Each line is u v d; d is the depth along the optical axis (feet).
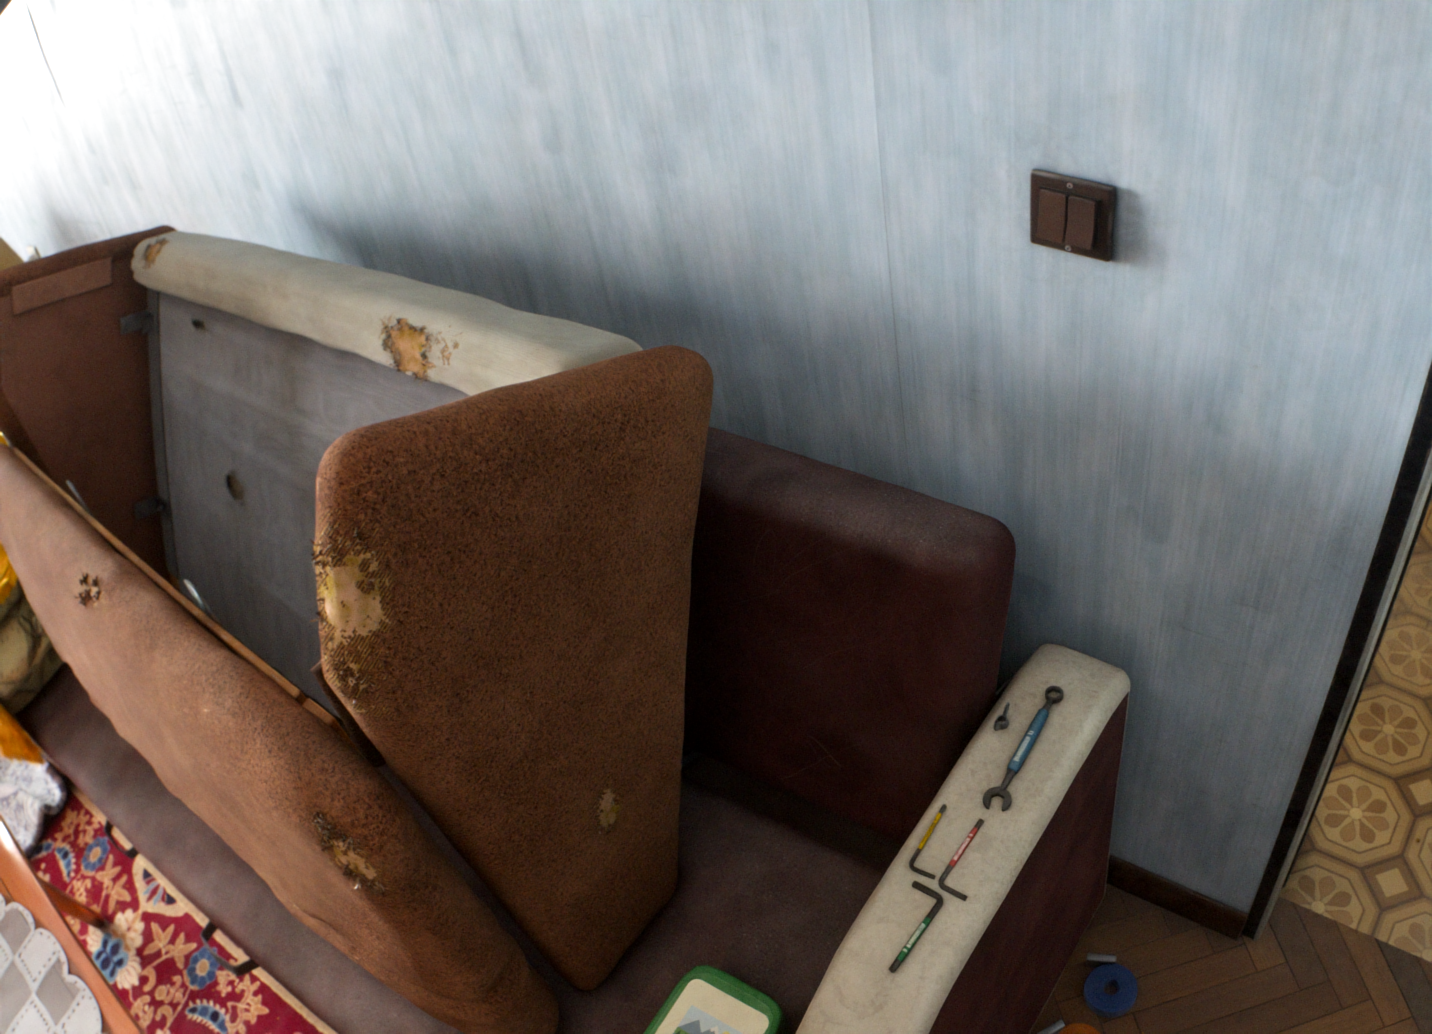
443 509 2.536
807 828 5.933
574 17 2.977
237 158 4.285
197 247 3.962
